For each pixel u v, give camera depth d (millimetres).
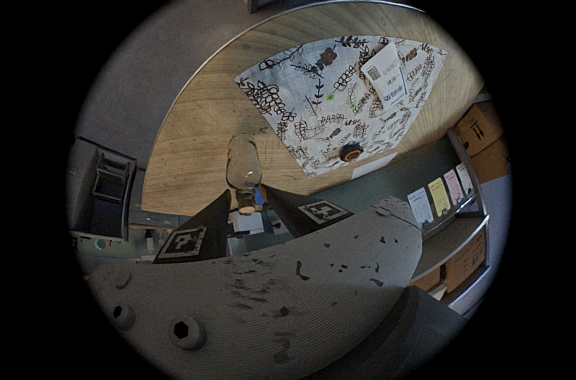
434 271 169
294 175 373
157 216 851
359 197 585
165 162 150
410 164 474
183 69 307
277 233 704
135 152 555
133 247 525
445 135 282
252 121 153
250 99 118
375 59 66
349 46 61
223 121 136
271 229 762
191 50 226
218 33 206
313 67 91
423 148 394
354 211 582
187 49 206
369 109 161
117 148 346
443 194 222
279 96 125
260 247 768
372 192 559
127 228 528
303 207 56
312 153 276
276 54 72
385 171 543
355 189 603
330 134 221
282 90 117
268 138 197
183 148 146
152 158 125
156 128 544
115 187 450
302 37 55
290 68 90
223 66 69
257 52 66
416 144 332
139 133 454
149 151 673
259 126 166
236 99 113
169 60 197
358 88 120
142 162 710
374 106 154
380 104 148
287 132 193
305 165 326
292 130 191
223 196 88
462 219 188
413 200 292
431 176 394
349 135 233
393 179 515
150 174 151
